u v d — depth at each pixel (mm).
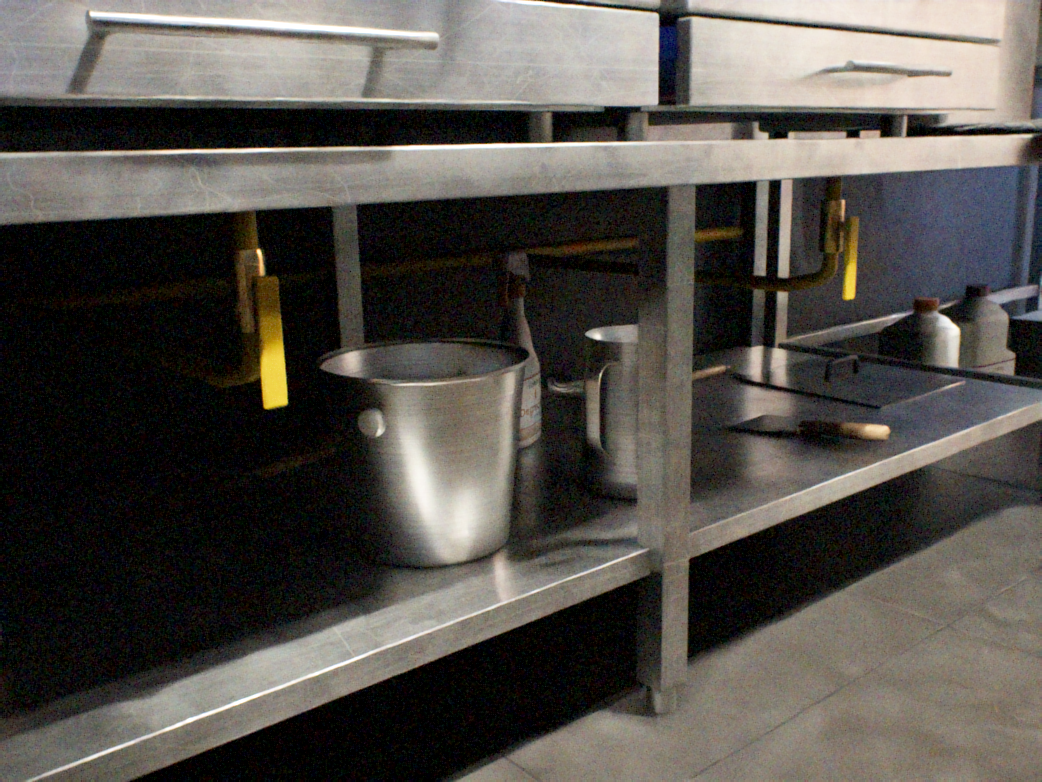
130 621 933
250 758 1052
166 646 883
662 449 1037
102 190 624
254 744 1077
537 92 852
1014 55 1555
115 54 635
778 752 1043
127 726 760
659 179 934
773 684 1174
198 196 663
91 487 1315
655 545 1069
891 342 2070
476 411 995
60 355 1315
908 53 1193
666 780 1001
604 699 1150
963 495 1784
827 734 1073
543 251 1752
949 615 1335
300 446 1355
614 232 1912
